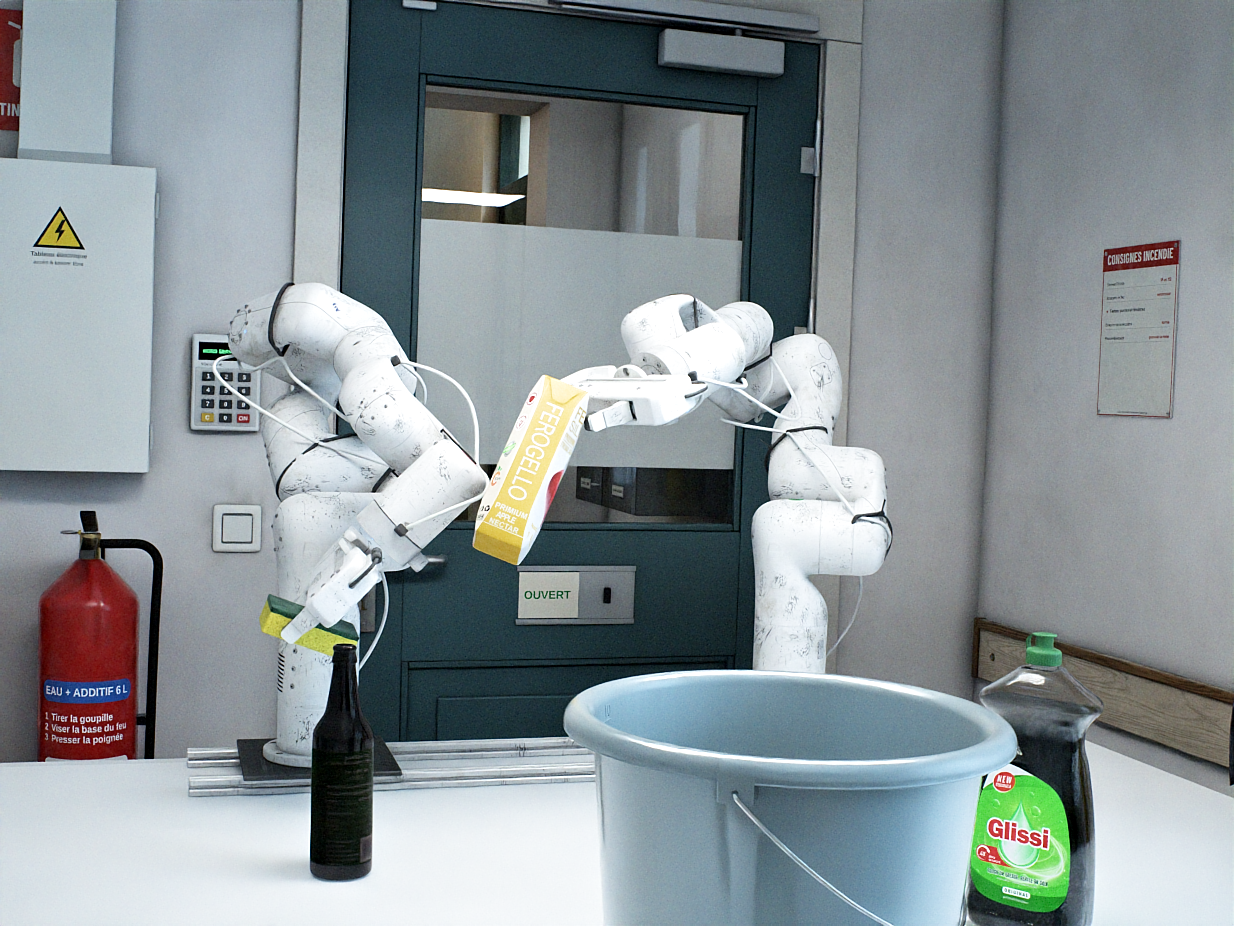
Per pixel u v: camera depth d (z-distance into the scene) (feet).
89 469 7.848
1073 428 8.944
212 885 4.489
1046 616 9.174
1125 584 8.425
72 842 4.837
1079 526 8.864
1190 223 7.939
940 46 9.636
